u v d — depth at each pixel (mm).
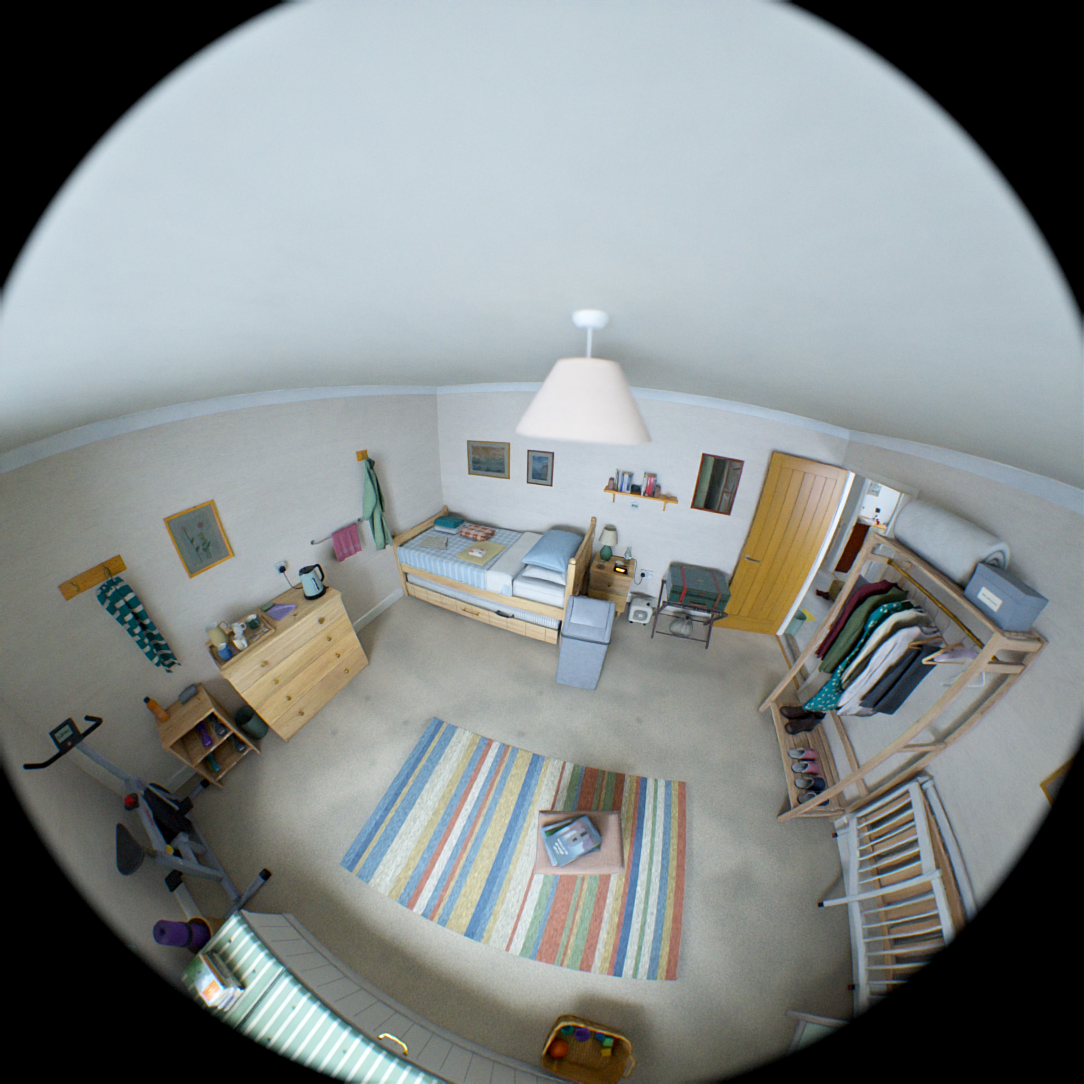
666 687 2119
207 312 234
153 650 757
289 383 1220
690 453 2378
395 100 56
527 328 693
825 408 1072
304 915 462
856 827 577
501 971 441
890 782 583
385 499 2693
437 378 2052
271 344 506
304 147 68
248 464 1367
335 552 2208
